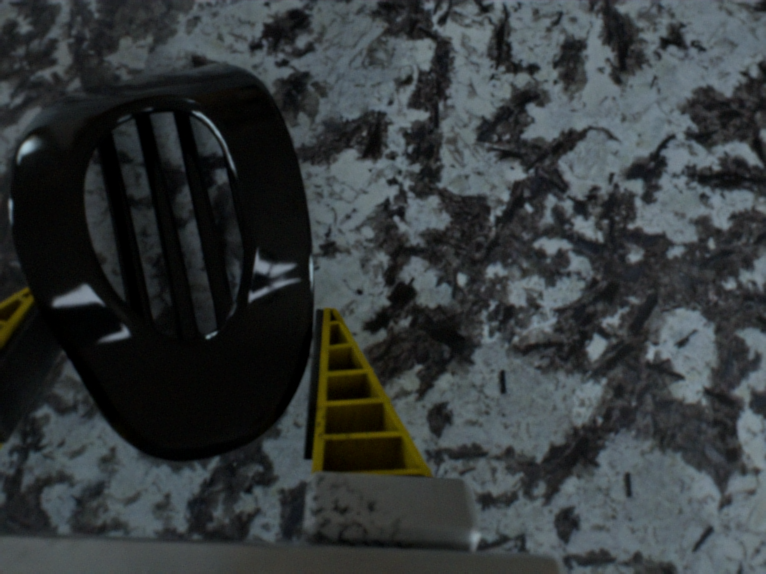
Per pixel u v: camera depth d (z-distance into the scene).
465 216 0.178
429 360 0.170
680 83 0.191
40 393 0.160
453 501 0.098
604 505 0.167
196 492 0.159
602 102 0.188
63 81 0.174
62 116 0.146
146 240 0.169
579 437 0.170
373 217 0.176
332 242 0.173
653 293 0.179
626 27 0.193
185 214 0.171
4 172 0.169
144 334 0.139
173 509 0.158
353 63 0.183
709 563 0.167
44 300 0.133
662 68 0.192
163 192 0.164
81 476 0.157
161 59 0.178
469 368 0.171
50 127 0.143
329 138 0.178
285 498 0.161
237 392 0.135
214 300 0.159
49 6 0.178
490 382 0.170
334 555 0.082
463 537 0.094
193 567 0.078
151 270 0.168
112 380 0.136
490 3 0.190
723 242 0.184
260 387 0.136
